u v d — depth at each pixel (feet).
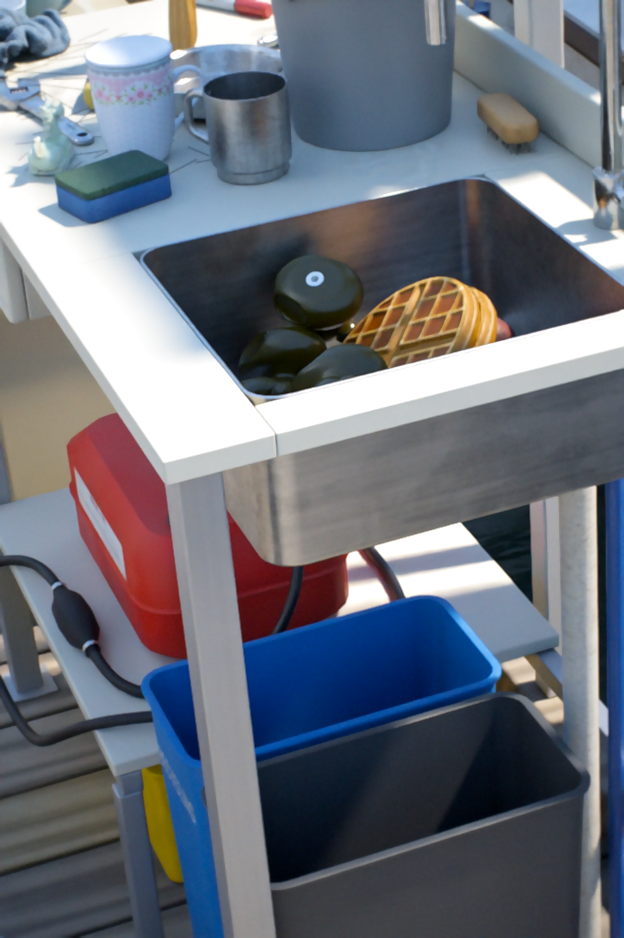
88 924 8.169
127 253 6.331
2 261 6.813
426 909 6.485
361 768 6.851
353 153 6.872
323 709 7.508
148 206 6.624
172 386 5.571
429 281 6.299
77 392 9.479
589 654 6.905
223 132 6.622
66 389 9.452
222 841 5.897
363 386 5.489
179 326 5.875
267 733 7.465
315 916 6.327
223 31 8.033
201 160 6.921
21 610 9.302
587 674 6.941
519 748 6.991
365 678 7.517
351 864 6.269
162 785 8.052
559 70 6.732
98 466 8.211
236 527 7.734
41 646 9.827
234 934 6.068
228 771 5.789
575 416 5.835
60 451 9.581
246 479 5.703
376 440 5.633
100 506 8.061
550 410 5.795
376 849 7.020
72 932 8.140
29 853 8.559
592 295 6.088
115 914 8.207
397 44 6.677
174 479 5.267
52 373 9.391
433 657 7.557
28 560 8.473
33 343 9.292
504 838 6.461
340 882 6.298
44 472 9.600
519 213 6.438
